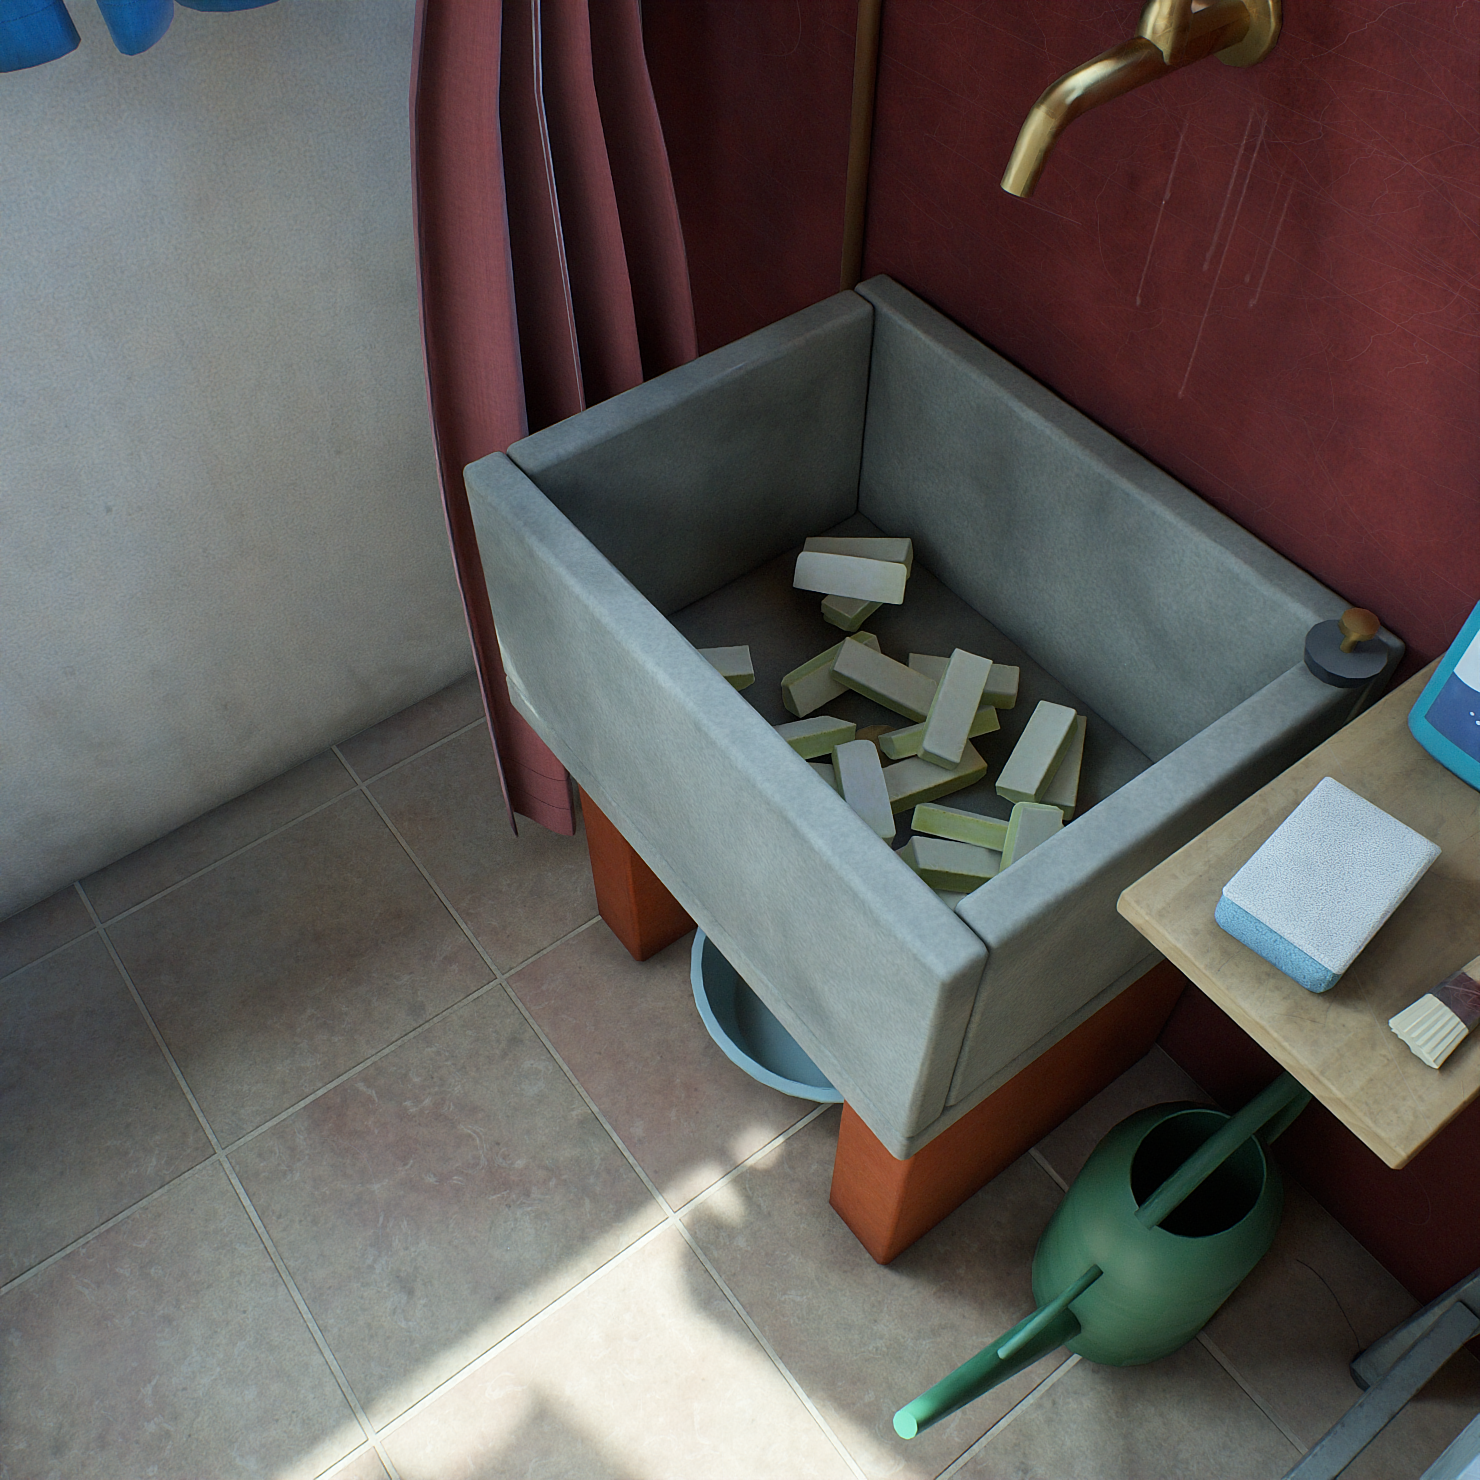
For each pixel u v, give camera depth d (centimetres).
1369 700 86.6
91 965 140.4
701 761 83.5
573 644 92.8
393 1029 136.0
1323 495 85.8
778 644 113.6
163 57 99.1
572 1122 130.1
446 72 87.7
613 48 93.6
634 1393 115.6
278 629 141.2
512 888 145.9
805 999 89.4
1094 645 104.4
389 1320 119.2
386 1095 131.8
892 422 111.7
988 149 94.7
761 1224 124.2
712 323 137.0
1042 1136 127.5
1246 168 78.9
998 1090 103.1
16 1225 124.3
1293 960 66.6
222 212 109.2
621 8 90.9
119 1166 127.6
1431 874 71.8
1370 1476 111.7
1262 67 75.0
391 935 142.5
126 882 146.5
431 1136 129.3
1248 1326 118.8
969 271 102.4
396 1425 114.2
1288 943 66.5
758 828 81.1
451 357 102.0
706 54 115.9
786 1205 125.2
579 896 145.3
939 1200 116.9
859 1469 112.2
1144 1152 119.9
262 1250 122.9
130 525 122.5
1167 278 87.5
